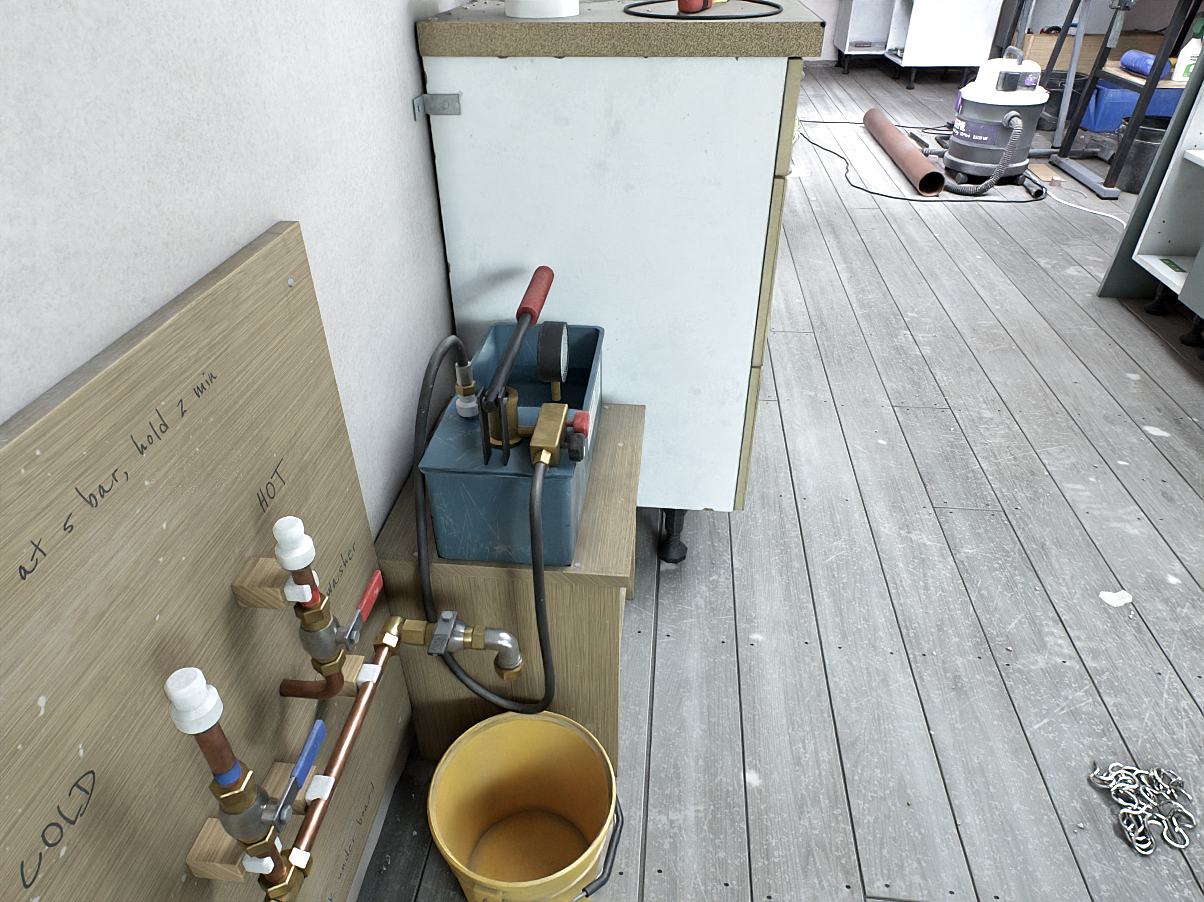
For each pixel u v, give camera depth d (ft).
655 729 3.798
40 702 1.340
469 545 2.855
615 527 3.058
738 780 3.569
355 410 2.779
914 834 3.347
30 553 1.302
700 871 3.230
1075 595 4.502
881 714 3.851
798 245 9.343
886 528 5.016
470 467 2.660
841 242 9.411
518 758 3.274
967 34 16.771
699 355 3.861
